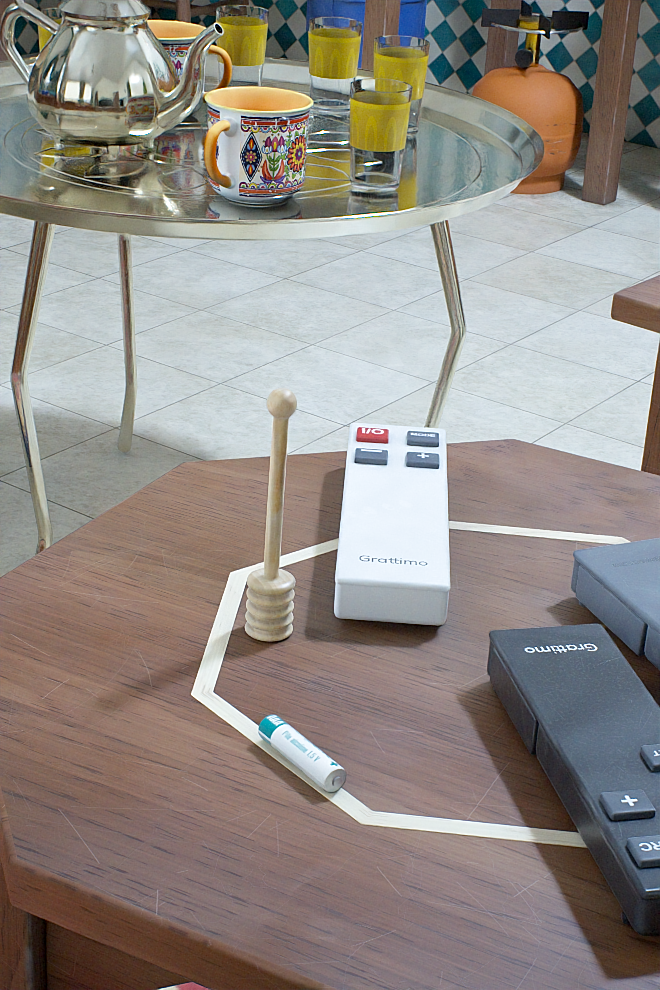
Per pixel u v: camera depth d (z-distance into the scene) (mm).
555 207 3140
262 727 667
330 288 2670
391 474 843
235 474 890
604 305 2669
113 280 2648
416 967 561
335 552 818
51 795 634
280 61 1967
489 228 3000
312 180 1599
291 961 561
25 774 645
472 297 2668
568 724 652
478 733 686
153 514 844
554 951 572
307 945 568
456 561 817
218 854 608
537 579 805
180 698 697
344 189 1578
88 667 715
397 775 657
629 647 747
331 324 2526
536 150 1671
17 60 1659
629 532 854
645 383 2384
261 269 2734
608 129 3113
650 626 728
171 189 1544
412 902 591
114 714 684
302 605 771
